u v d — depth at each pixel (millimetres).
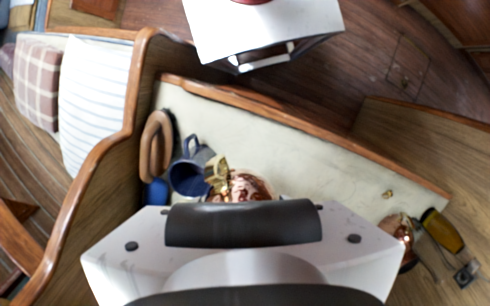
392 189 359
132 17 966
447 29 625
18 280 189
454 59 756
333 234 68
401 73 919
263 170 374
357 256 50
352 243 59
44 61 329
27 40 315
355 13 824
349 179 361
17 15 366
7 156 386
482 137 268
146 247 62
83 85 328
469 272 176
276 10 344
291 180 377
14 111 478
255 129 342
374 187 362
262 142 351
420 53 826
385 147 758
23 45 302
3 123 414
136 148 349
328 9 325
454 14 467
